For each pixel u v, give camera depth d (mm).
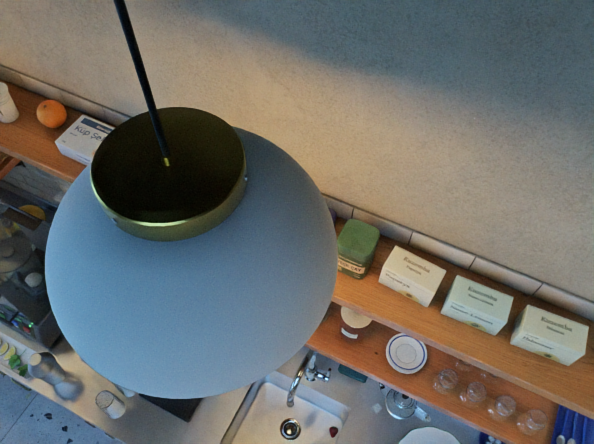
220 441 1804
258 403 2059
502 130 888
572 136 834
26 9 1256
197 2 984
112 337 611
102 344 621
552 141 859
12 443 2637
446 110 910
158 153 603
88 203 640
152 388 648
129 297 593
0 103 1413
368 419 1845
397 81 910
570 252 1039
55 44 1315
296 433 1998
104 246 606
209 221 573
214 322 600
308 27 909
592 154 843
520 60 775
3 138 1445
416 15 797
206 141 613
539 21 719
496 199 1020
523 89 810
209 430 1823
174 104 1277
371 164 1111
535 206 987
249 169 660
